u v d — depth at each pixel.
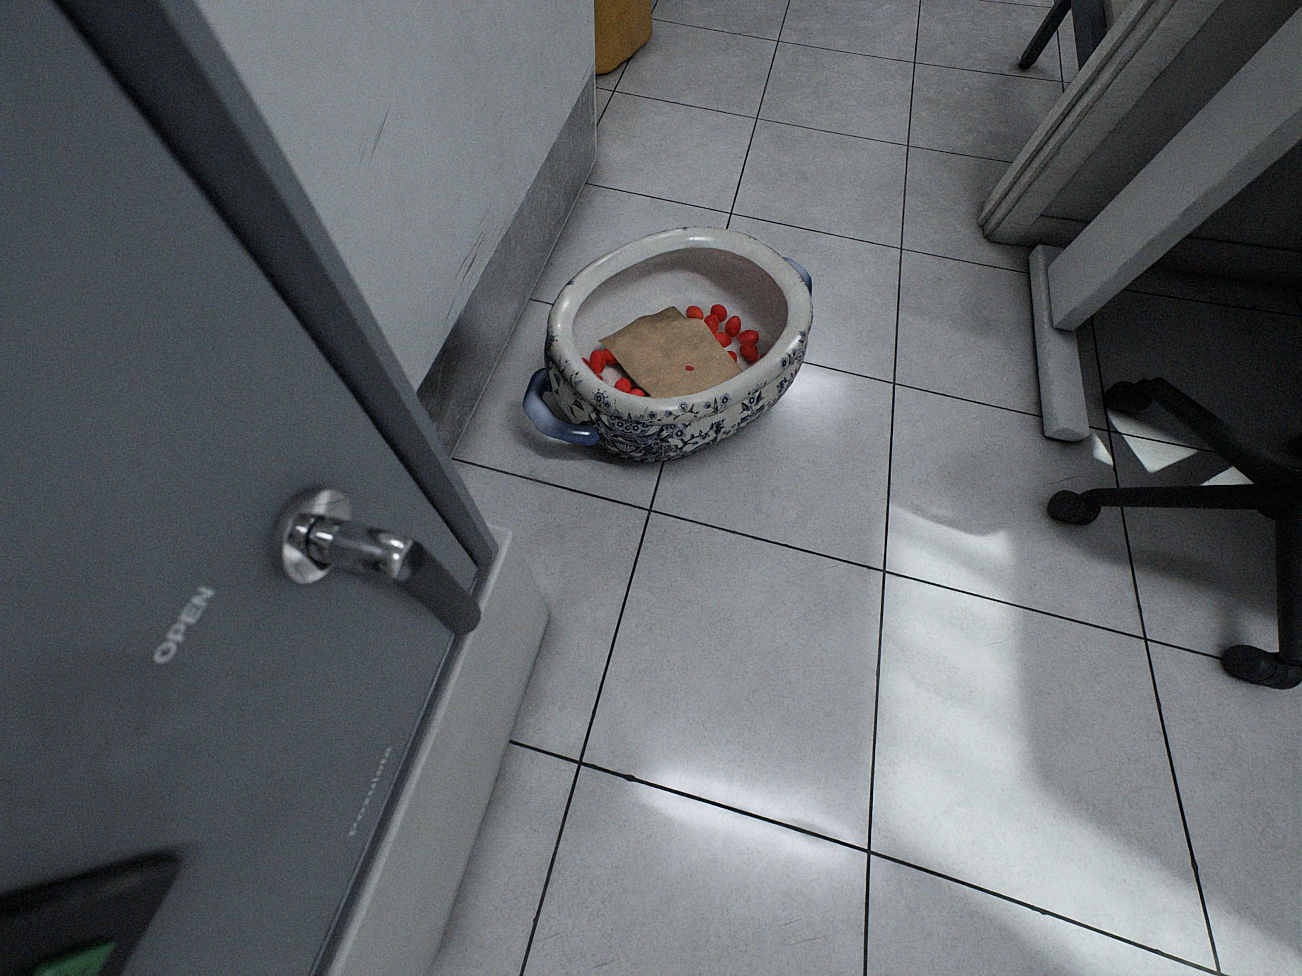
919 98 1.455
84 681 0.141
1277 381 1.047
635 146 1.330
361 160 0.525
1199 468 0.957
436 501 0.321
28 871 0.142
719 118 1.393
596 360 0.927
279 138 0.433
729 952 0.636
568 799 0.700
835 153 1.341
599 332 1.005
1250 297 1.145
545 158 0.976
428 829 0.455
